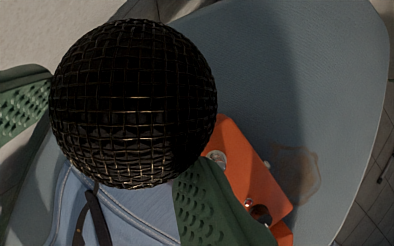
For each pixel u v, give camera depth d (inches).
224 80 8.15
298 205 9.20
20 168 8.56
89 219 8.25
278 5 7.93
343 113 8.86
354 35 8.43
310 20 8.14
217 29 7.86
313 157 8.96
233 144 7.07
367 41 8.54
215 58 8.01
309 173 9.02
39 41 4.82
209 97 2.24
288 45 8.20
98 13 6.74
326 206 9.46
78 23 6.07
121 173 2.02
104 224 8.06
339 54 8.47
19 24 3.60
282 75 8.33
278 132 8.63
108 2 6.75
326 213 9.53
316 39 8.27
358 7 8.26
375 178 49.04
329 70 8.51
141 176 2.04
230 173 7.19
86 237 8.36
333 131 8.91
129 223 8.48
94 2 5.96
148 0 9.81
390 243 56.11
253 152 7.17
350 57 8.55
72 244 8.16
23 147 7.80
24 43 4.24
